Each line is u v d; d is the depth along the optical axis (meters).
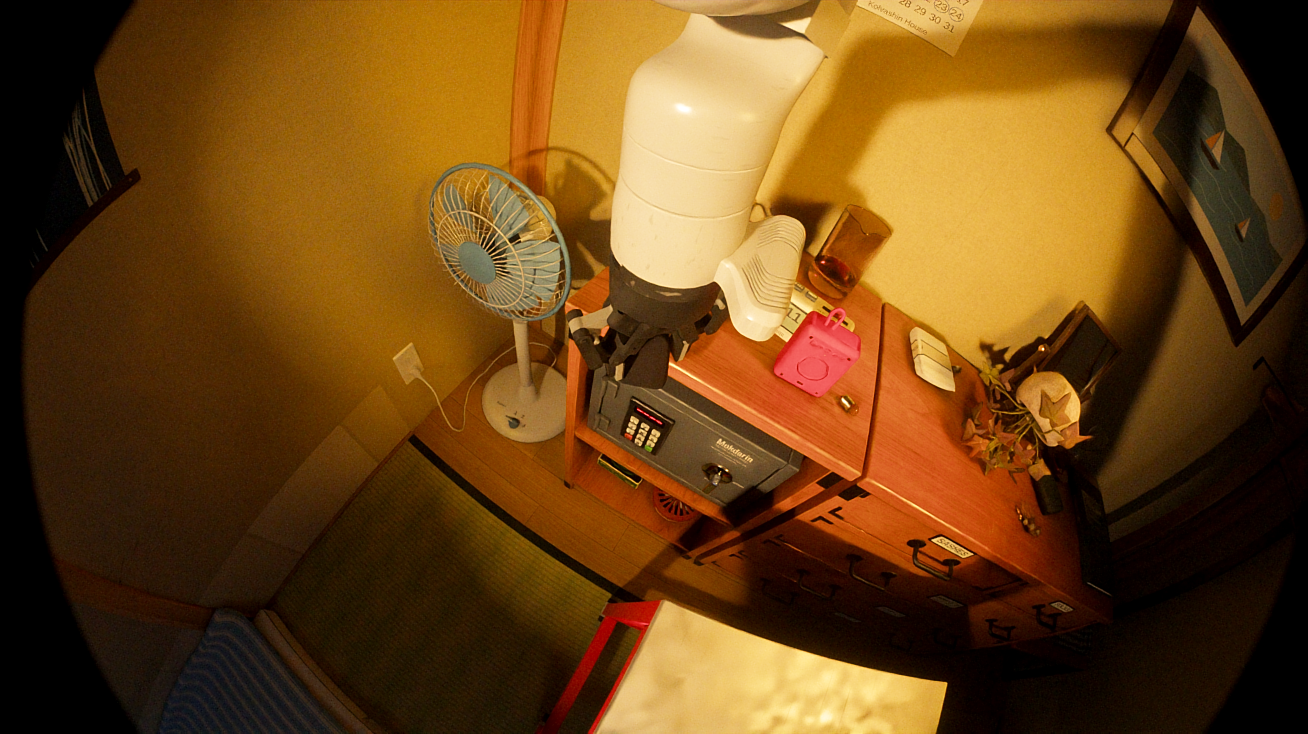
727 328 0.503
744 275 0.188
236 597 0.400
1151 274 0.309
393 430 0.904
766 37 0.111
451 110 0.561
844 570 0.633
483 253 0.565
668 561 0.988
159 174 0.126
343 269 0.538
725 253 0.186
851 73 0.450
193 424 0.294
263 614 0.457
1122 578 0.606
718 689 0.281
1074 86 0.250
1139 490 0.507
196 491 0.306
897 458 0.443
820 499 0.517
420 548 0.811
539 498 1.003
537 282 0.636
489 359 1.228
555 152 0.817
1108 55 0.172
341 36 0.270
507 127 0.728
